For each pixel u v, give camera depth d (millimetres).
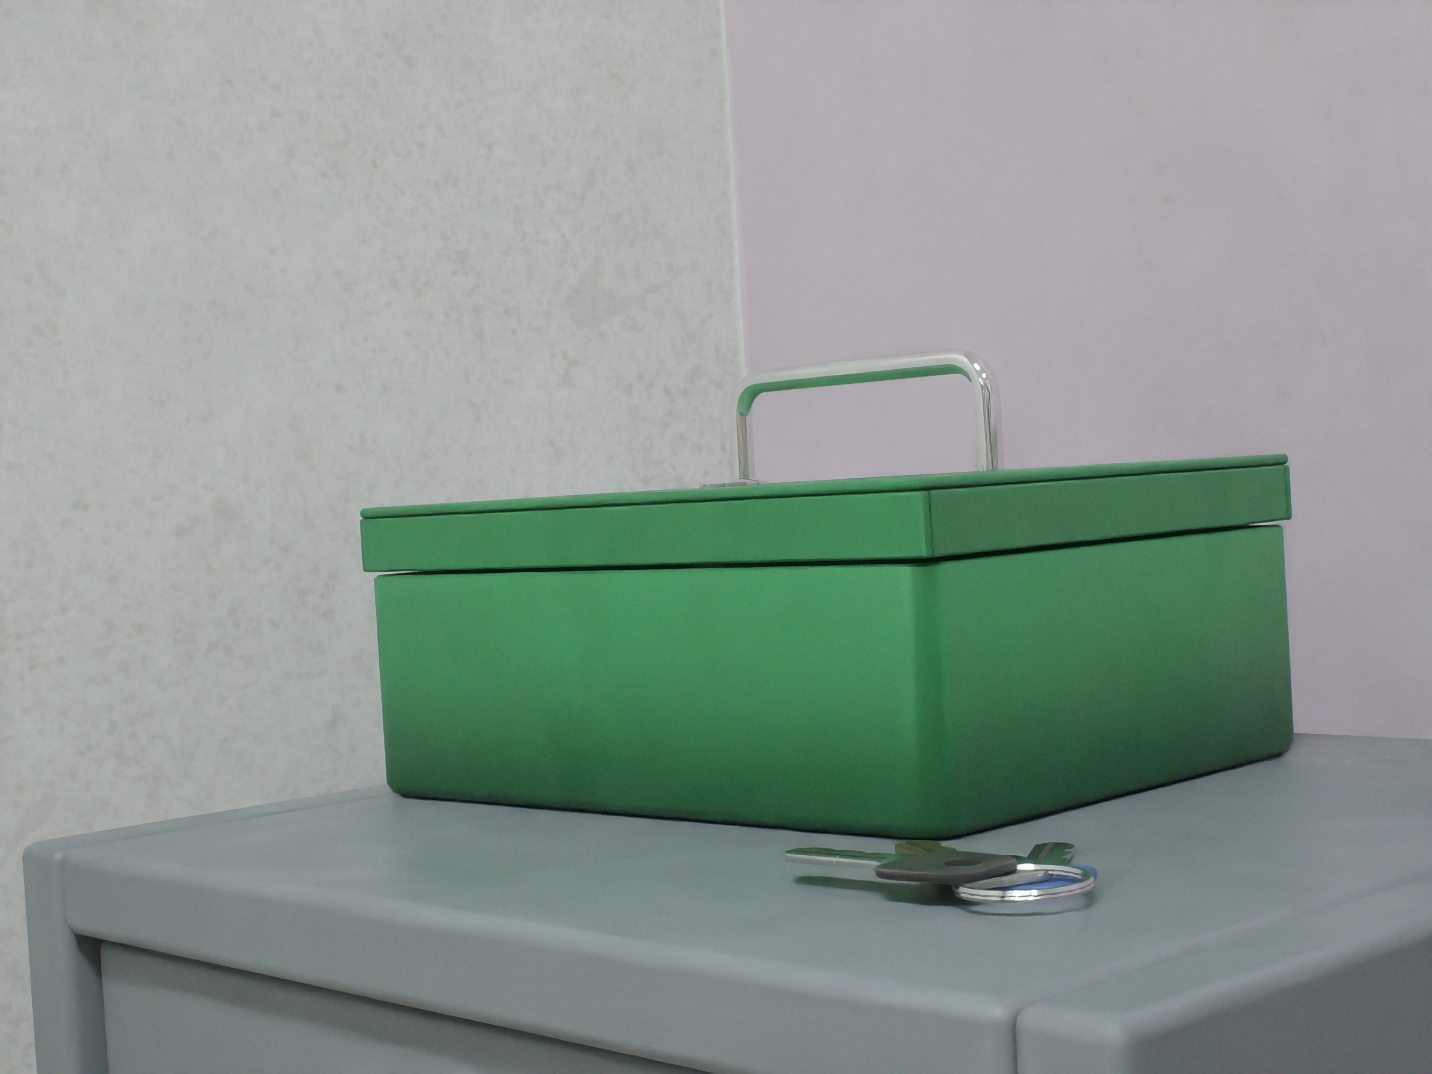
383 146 761
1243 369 712
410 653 619
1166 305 732
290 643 732
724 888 459
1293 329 698
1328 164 686
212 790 711
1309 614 700
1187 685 568
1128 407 745
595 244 824
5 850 663
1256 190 705
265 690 725
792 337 856
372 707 753
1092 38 747
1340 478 690
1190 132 721
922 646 497
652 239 844
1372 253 677
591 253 823
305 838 562
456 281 781
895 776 503
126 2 696
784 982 382
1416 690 675
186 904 524
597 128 826
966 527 504
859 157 825
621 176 834
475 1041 459
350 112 752
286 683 730
